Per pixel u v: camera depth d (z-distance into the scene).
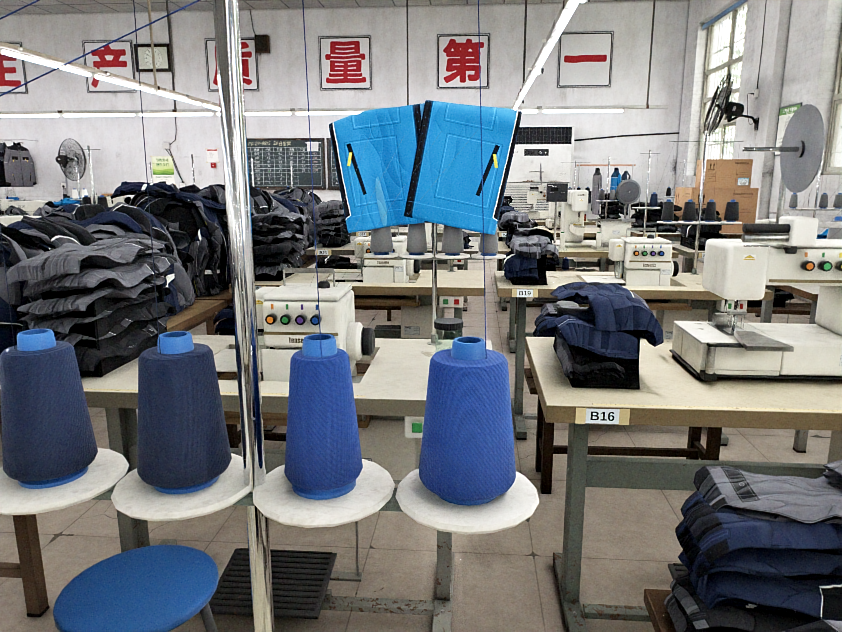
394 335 3.290
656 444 3.026
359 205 1.803
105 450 0.529
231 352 1.805
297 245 3.192
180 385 0.438
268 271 3.028
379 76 10.882
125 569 1.316
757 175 7.412
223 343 1.930
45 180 11.719
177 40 11.017
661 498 2.517
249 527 0.475
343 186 1.800
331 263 4.076
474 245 4.707
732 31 8.936
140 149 11.463
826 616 0.982
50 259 1.497
